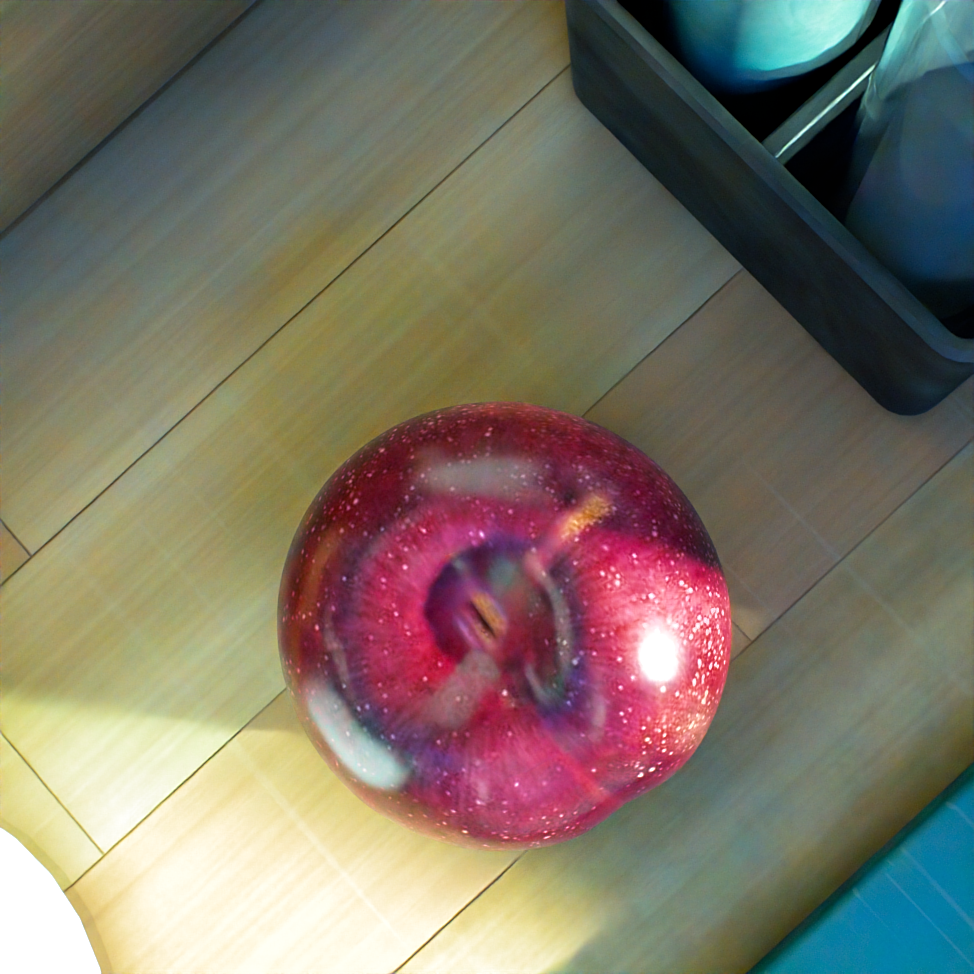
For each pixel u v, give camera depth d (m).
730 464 0.236
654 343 0.239
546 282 0.242
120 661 0.241
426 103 0.247
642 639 0.189
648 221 0.242
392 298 0.244
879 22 0.229
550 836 0.201
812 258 0.205
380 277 0.244
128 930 0.236
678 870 0.230
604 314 0.241
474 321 0.242
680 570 0.193
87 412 0.246
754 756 0.231
